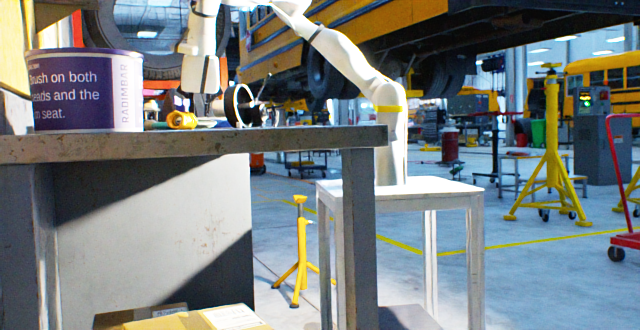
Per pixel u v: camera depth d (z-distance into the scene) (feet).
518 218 16.514
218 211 6.382
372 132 3.429
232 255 6.466
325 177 32.019
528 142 62.980
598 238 13.406
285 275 9.815
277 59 33.935
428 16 18.016
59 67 2.921
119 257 5.996
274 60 34.547
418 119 86.498
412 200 5.038
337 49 5.505
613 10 17.378
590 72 59.451
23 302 2.784
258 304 9.134
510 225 15.435
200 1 4.681
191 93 5.018
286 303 9.142
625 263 11.019
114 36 12.271
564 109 63.050
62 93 2.933
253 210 19.790
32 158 2.729
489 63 66.075
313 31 5.555
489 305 8.735
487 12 19.212
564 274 10.364
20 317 2.782
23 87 4.185
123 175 5.976
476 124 68.831
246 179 6.491
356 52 5.576
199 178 6.284
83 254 5.859
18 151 2.704
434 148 58.999
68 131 2.952
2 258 2.741
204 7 4.720
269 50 35.430
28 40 4.610
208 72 4.939
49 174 5.388
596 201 19.460
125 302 6.039
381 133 3.453
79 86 2.941
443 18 21.705
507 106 63.919
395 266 11.328
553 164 15.872
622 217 16.156
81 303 5.872
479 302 5.198
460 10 16.314
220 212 6.391
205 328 3.901
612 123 24.079
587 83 59.843
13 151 2.696
